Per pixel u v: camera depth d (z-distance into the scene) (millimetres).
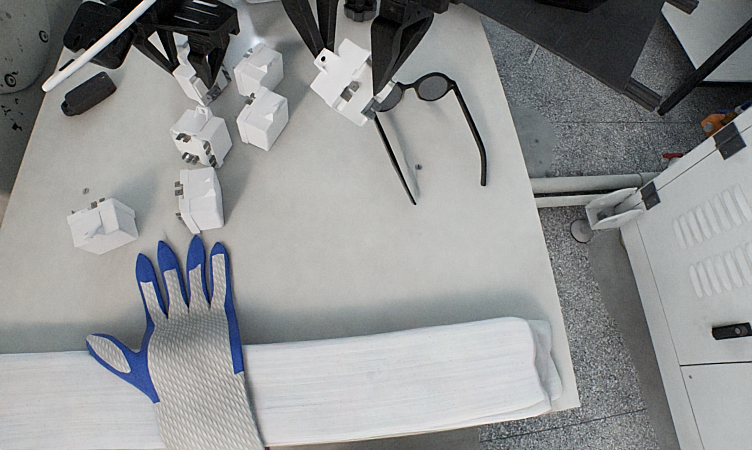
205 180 380
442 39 539
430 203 436
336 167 448
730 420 737
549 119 1398
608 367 1060
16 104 476
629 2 573
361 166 450
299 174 442
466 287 401
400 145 464
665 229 917
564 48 513
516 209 439
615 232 1232
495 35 1558
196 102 475
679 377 878
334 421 313
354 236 417
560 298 1136
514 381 333
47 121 456
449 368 336
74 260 388
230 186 432
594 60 509
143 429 300
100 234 350
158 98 476
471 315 390
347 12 531
